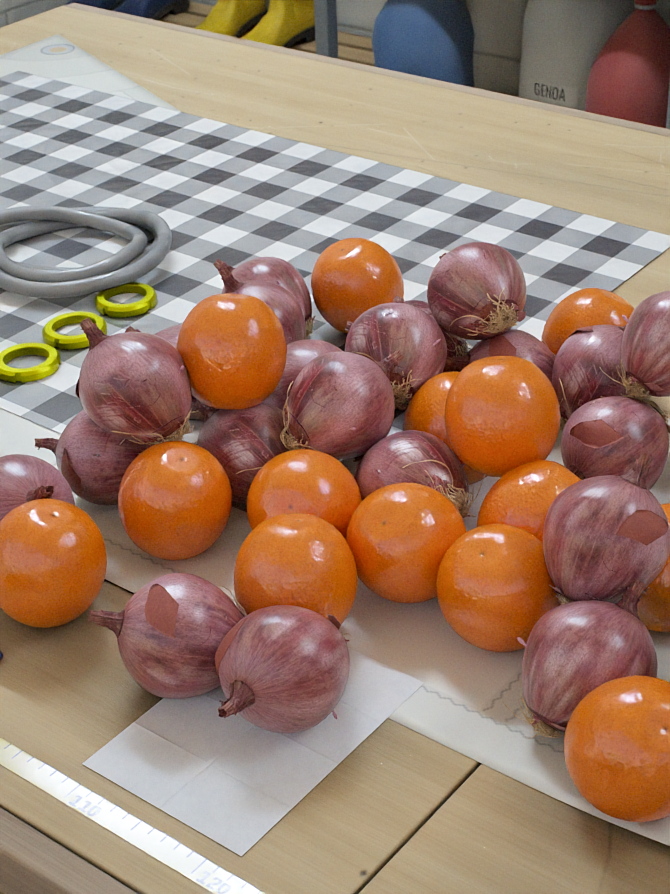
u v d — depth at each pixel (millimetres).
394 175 1682
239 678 911
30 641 1036
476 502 1153
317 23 3356
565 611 920
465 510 1081
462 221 1574
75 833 888
